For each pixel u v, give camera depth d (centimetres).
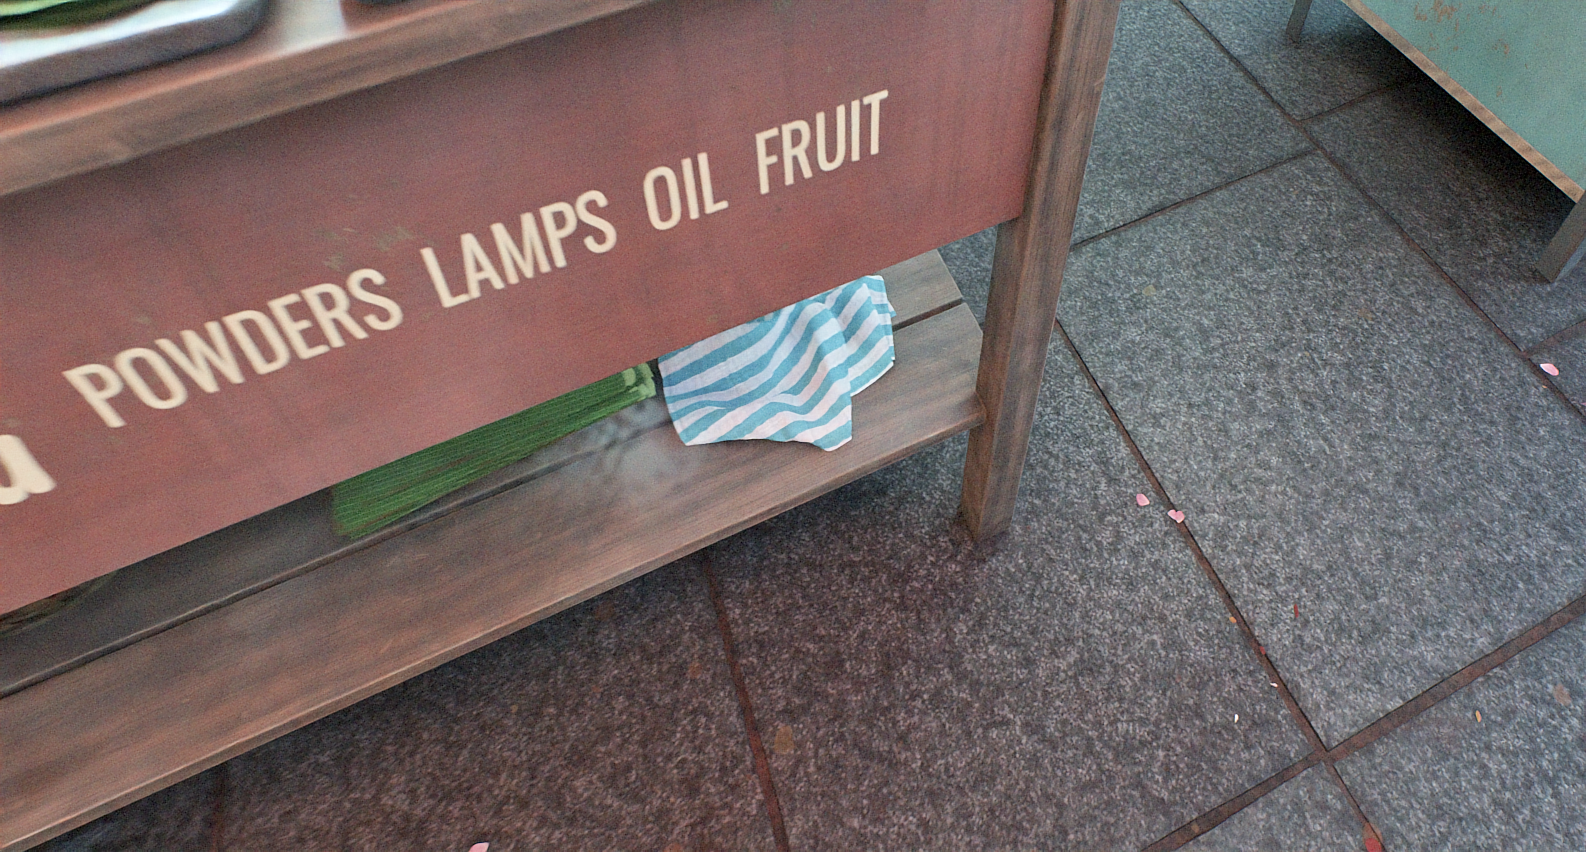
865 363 103.9
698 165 63.0
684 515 94.2
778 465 97.2
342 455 66.0
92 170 47.5
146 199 49.5
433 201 56.5
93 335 53.0
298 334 58.4
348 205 54.4
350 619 89.2
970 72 67.8
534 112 55.6
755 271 71.5
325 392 62.1
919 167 71.7
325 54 44.5
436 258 59.1
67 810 80.1
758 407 98.0
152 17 45.0
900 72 65.2
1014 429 100.3
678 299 70.0
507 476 97.7
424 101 52.4
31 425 54.9
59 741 83.5
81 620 90.2
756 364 100.5
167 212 50.4
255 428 61.5
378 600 90.2
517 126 55.7
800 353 103.4
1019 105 72.0
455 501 96.2
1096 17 67.5
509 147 56.4
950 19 64.1
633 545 92.5
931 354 104.8
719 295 71.5
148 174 48.8
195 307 54.5
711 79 59.2
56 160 42.6
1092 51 69.5
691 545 92.9
